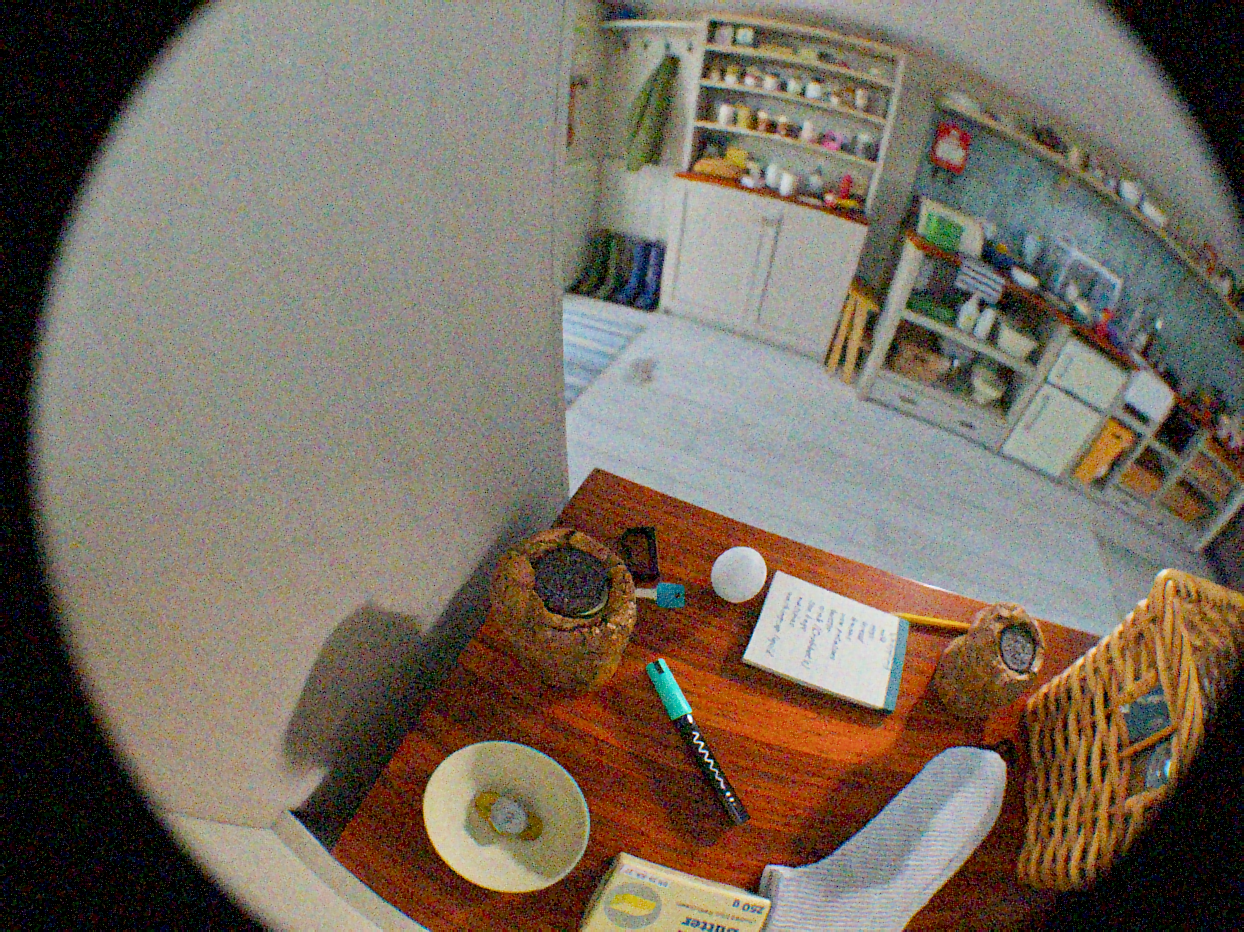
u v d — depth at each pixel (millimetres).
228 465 123
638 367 2112
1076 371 1435
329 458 184
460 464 306
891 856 172
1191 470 1206
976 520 1566
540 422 409
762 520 1497
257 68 66
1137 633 153
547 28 188
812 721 269
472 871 152
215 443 115
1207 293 961
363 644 236
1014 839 157
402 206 173
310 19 70
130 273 58
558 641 209
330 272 150
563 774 213
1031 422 1682
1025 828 159
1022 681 212
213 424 112
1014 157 1392
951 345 2031
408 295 203
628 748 249
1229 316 876
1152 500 1473
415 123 152
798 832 202
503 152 220
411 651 296
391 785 194
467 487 324
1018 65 922
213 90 55
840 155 1669
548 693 273
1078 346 1368
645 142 2011
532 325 337
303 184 115
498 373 316
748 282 2195
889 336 1863
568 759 238
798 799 222
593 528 390
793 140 1714
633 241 2680
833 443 1846
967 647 255
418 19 114
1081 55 573
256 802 122
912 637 323
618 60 1901
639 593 344
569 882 168
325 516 189
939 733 251
